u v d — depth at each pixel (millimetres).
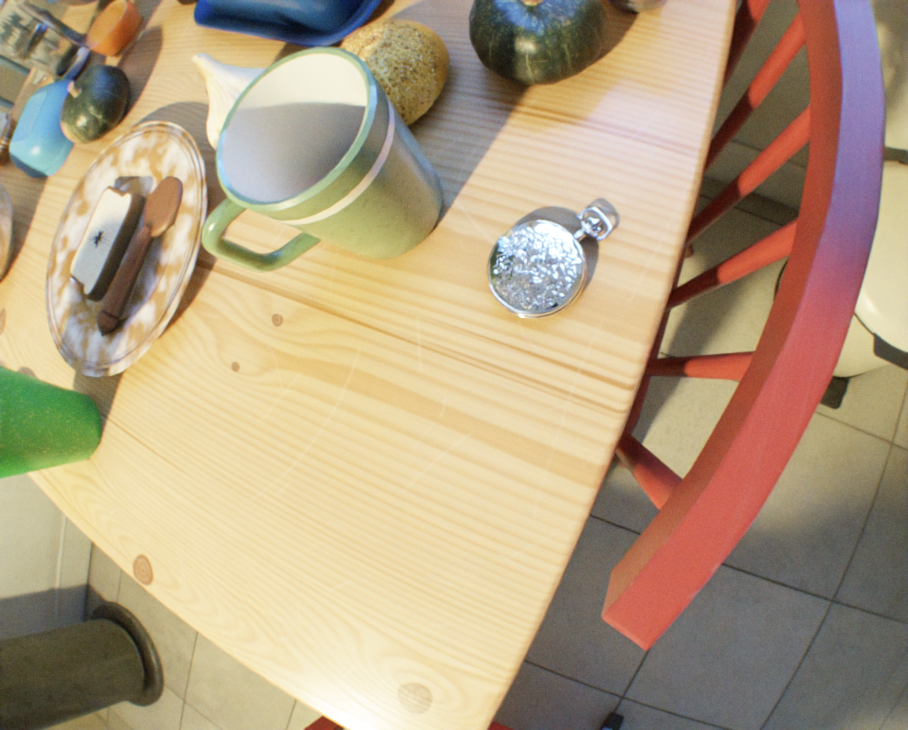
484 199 288
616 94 272
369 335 299
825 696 775
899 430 799
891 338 526
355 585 288
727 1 256
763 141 771
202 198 327
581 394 264
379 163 214
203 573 319
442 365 285
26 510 1082
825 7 159
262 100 227
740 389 191
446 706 266
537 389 270
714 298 935
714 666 860
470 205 290
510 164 285
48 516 1157
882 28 388
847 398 841
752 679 832
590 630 939
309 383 307
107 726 1280
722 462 149
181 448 332
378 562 285
